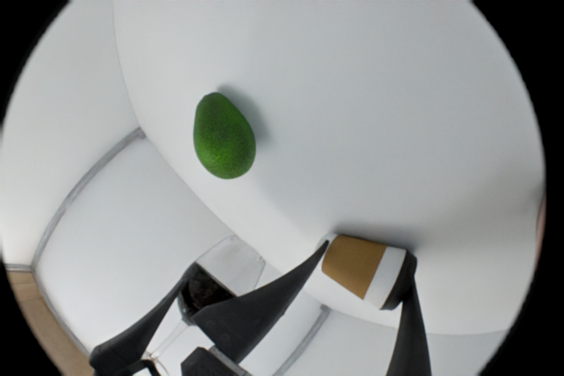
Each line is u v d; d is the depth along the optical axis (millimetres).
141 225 499
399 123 71
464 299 82
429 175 74
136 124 539
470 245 64
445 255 91
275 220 280
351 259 134
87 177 407
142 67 199
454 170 58
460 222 67
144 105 333
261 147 168
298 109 110
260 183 223
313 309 652
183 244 548
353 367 312
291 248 333
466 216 61
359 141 97
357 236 166
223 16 76
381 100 70
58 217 290
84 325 210
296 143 135
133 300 392
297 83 95
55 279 199
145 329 75
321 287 431
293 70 89
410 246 120
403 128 71
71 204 358
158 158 597
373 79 64
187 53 124
